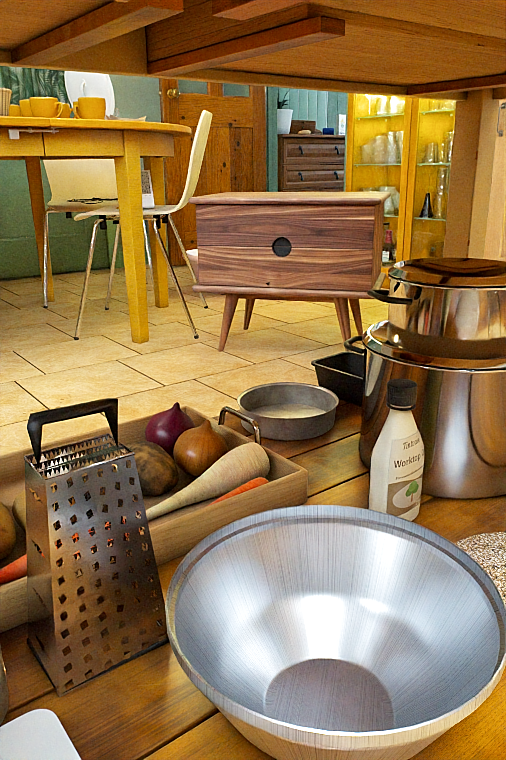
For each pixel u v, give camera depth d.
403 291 0.780
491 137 1.249
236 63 0.845
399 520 0.540
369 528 0.553
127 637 0.563
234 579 0.526
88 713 0.485
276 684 0.504
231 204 1.935
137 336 2.222
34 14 0.559
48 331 2.414
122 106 3.676
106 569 0.505
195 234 3.919
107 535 0.501
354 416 1.047
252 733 0.373
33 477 0.484
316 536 0.560
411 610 0.517
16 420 1.568
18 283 3.423
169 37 0.774
